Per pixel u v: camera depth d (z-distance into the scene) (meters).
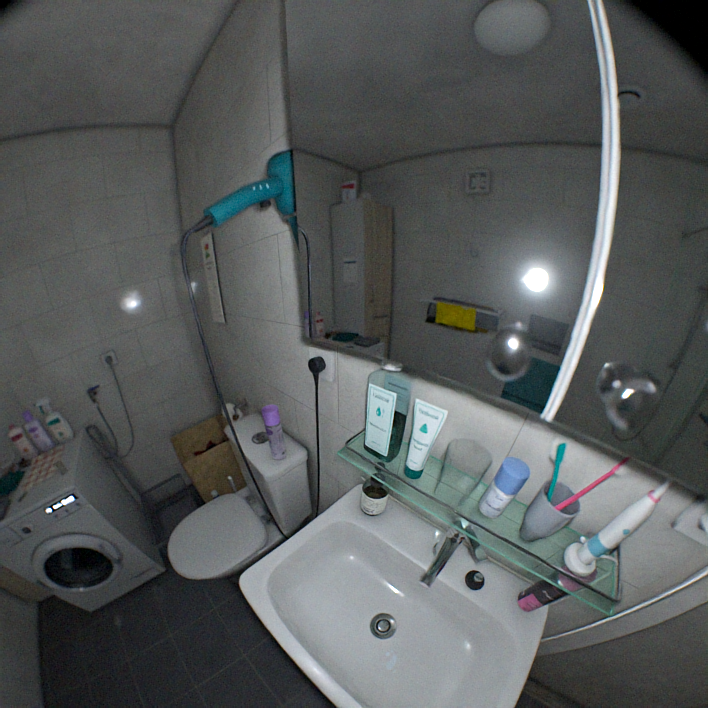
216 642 0.760
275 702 0.547
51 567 0.565
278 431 0.729
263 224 0.517
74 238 0.628
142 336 1.092
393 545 0.477
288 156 0.250
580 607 0.232
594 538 0.173
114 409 1.100
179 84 0.379
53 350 0.751
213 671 0.636
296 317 0.585
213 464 1.352
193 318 1.272
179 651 0.687
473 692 0.217
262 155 0.397
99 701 0.359
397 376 0.434
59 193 0.473
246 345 0.883
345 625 0.420
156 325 1.128
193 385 1.438
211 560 0.774
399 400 0.409
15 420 0.666
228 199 0.248
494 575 0.366
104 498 0.827
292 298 0.565
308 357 0.618
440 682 0.272
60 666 0.408
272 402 0.906
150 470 1.388
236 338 0.932
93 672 0.463
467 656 0.302
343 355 0.520
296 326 0.601
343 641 0.385
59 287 0.672
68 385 0.861
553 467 0.256
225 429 0.950
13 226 0.389
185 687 0.546
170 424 1.407
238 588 1.024
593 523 0.212
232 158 0.471
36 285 0.583
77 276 0.717
